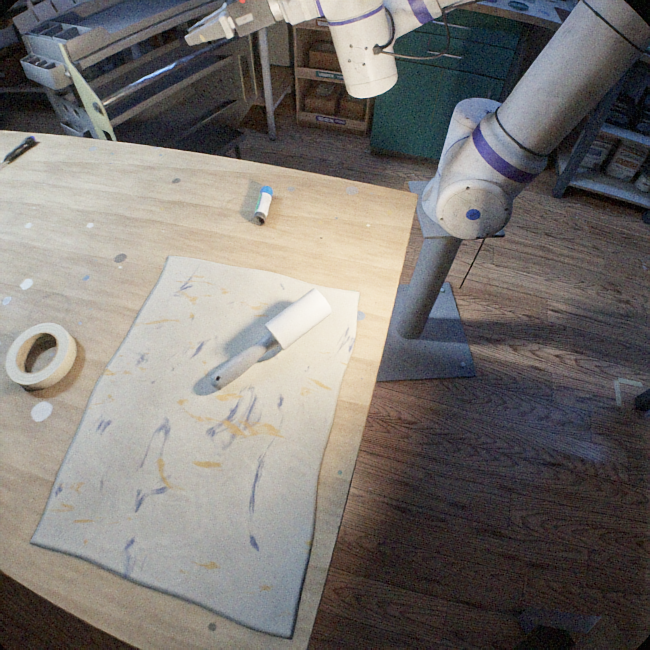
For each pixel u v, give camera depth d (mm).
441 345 1607
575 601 1117
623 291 1785
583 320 1692
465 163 744
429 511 1283
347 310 669
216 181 851
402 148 2181
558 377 1544
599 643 710
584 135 1826
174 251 741
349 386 597
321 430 559
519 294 1765
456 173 765
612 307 1733
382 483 1332
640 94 1979
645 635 1017
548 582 1154
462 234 834
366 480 1337
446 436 1419
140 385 594
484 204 755
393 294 690
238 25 588
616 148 1975
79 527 483
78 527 483
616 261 1888
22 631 1037
